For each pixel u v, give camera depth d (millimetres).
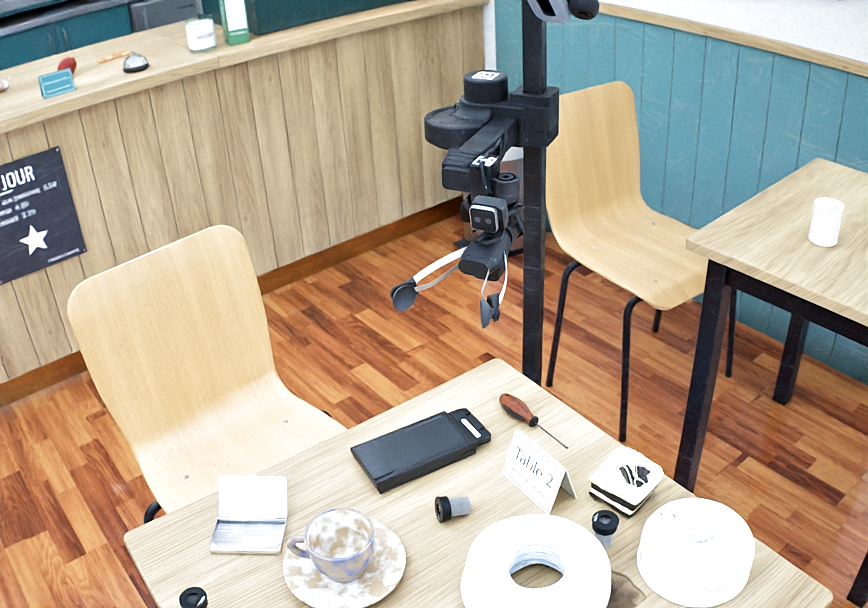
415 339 2693
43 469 2228
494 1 3017
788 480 2012
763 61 2211
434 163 3255
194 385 1634
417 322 2779
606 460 1051
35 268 2381
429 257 3160
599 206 2331
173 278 1569
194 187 2637
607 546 973
